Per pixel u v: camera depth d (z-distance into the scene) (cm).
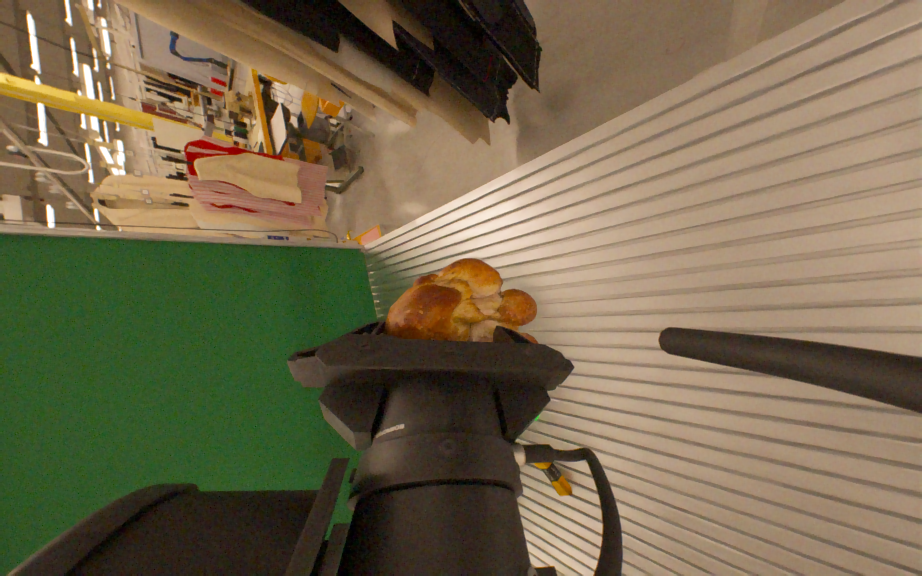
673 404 37.4
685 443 36.7
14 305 45.5
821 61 25.7
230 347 64.4
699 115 32.1
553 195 46.3
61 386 46.9
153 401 54.0
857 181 25.1
